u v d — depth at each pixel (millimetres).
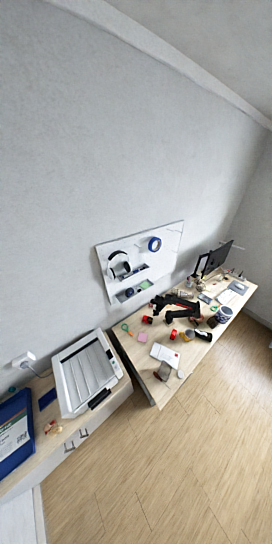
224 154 952
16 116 336
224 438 1094
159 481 932
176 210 945
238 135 937
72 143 434
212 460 1004
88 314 934
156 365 945
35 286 604
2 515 634
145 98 489
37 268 570
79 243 630
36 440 682
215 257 1324
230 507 842
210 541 751
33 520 756
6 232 446
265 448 1043
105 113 444
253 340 1756
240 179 1305
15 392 809
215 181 1057
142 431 1132
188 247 1361
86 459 1010
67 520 806
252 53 456
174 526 794
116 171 566
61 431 710
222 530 778
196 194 992
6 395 826
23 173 400
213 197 1164
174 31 388
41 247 538
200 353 1007
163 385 854
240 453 1028
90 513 829
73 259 653
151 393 823
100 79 393
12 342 673
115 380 815
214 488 904
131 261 892
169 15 342
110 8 318
